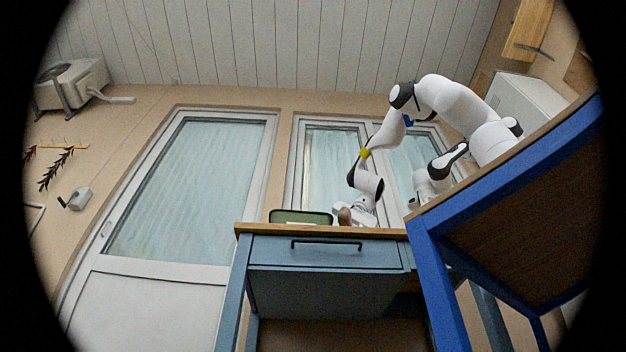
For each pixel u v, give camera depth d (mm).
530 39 1638
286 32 2304
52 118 2081
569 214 504
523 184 388
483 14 2153
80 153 1759
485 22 2198
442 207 462
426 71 2531
